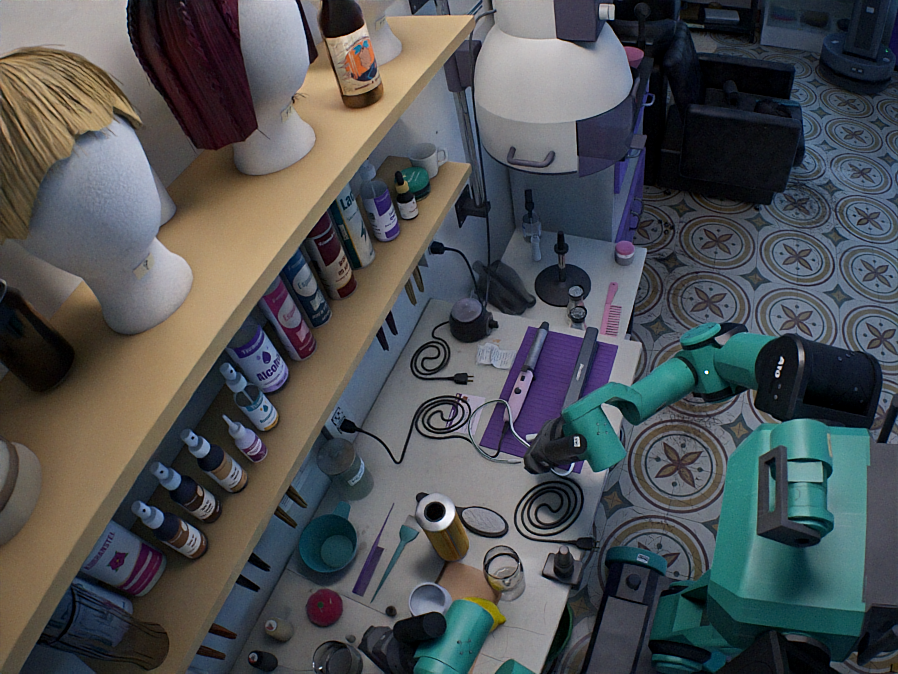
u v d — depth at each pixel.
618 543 1.838
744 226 2.638
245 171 0.713
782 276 2.402
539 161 1.238
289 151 0.701
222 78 0.562
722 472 1.912
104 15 0.587
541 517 1.174
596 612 1.706
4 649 0.359
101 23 0.587
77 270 0.473
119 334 0.570
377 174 1.225
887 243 2.389
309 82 0.859
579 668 1.601
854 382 0.652
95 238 0.444
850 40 3.027
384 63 0.849
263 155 0.695
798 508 0.470
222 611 1.020
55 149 0.382
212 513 0.756
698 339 0.939
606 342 1.425
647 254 2.642
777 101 2.537
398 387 1.459
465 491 1.246
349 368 0.907
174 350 0.538
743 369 0.825
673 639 1.032
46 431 0.502
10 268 0.558
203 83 0.568
